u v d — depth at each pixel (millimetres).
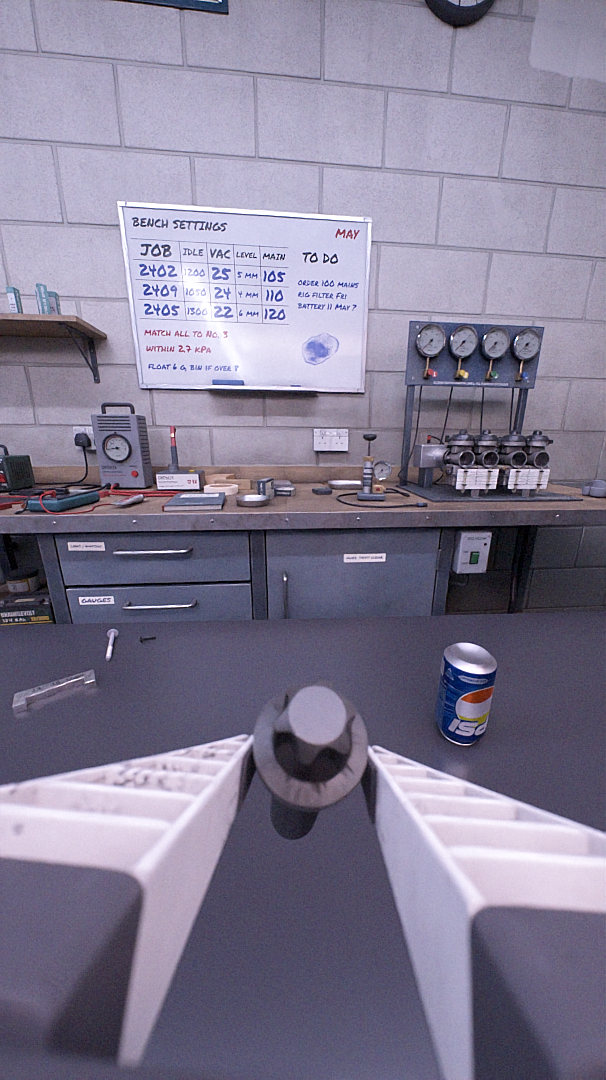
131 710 492
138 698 515
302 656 618
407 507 973
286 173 1216
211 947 262
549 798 375
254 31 1102
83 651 626
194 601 952
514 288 1391
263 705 504
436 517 935
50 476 1396
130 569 926
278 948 262
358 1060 214
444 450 1220
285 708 73
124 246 1217
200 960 255
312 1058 214
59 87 1096
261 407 1428
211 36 1096
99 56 1085
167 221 1212
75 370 1326
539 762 417
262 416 1439
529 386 1305
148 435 1416
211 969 251
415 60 1161
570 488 1399
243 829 343
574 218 1340
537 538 1721
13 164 1139
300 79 1150
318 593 999
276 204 1239
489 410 1520
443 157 1246
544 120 1242
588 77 1218
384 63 1155
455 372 1258
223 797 60
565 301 1423
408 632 698
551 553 1754
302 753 67
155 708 496
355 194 1252
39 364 1312
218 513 876
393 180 1251
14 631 688
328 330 1358
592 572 1809
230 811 66
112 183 1178
